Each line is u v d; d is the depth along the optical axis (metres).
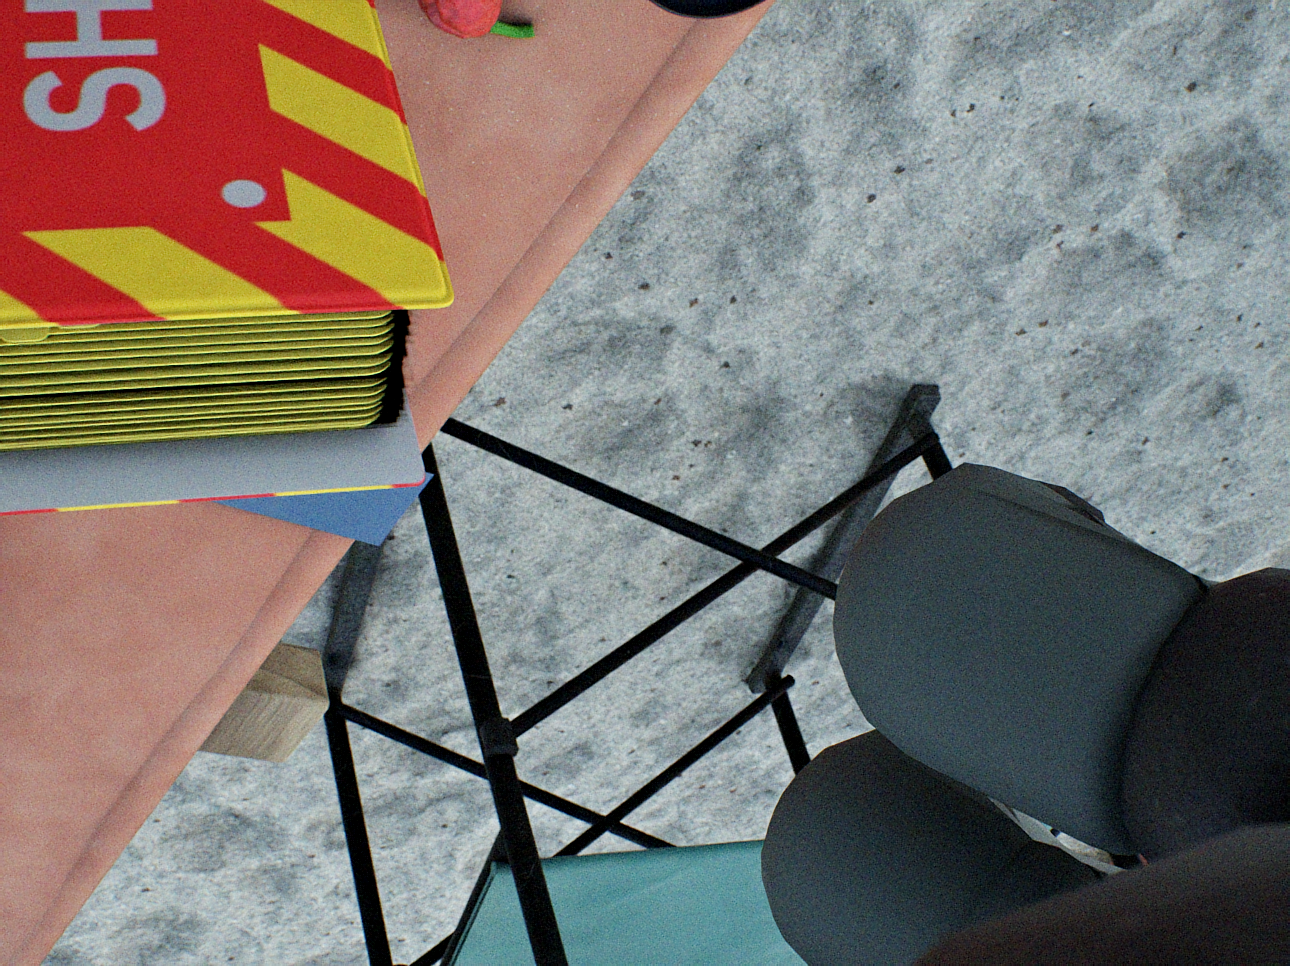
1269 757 0.061
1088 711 0.066
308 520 0.756
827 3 1.288
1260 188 1.581
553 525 1.680
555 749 1.994
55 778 0.860
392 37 0.587
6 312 0.305
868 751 0.088
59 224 0.322
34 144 0.336
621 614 1.824
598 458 1.622
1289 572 0.067
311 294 0.324
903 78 1.366
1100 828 0.069
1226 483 1.957
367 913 1.606
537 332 1.474
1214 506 1.988
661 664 1.918
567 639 1.832
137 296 0.314
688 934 1.412
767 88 1.337
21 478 0.347
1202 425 1.854
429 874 2.142
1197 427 1.854
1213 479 1.943
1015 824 0.082
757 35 1.294
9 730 0.821
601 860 1.269
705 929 1.414
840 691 2.070
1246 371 1.800
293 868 2.044
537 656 1.841
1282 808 0.061
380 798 1.975
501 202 0.653
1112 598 0.067
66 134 0.340
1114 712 0.066
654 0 0.477
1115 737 0.066
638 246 1.430
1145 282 1.642
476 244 0.665
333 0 0.390
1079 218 1.547
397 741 1.727
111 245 0.321
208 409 0.344
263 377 0.342
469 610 1.337
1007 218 1.522
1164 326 1.702
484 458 1.578
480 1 0.551
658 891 1.331
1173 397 1.799
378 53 0.379
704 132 1.355
